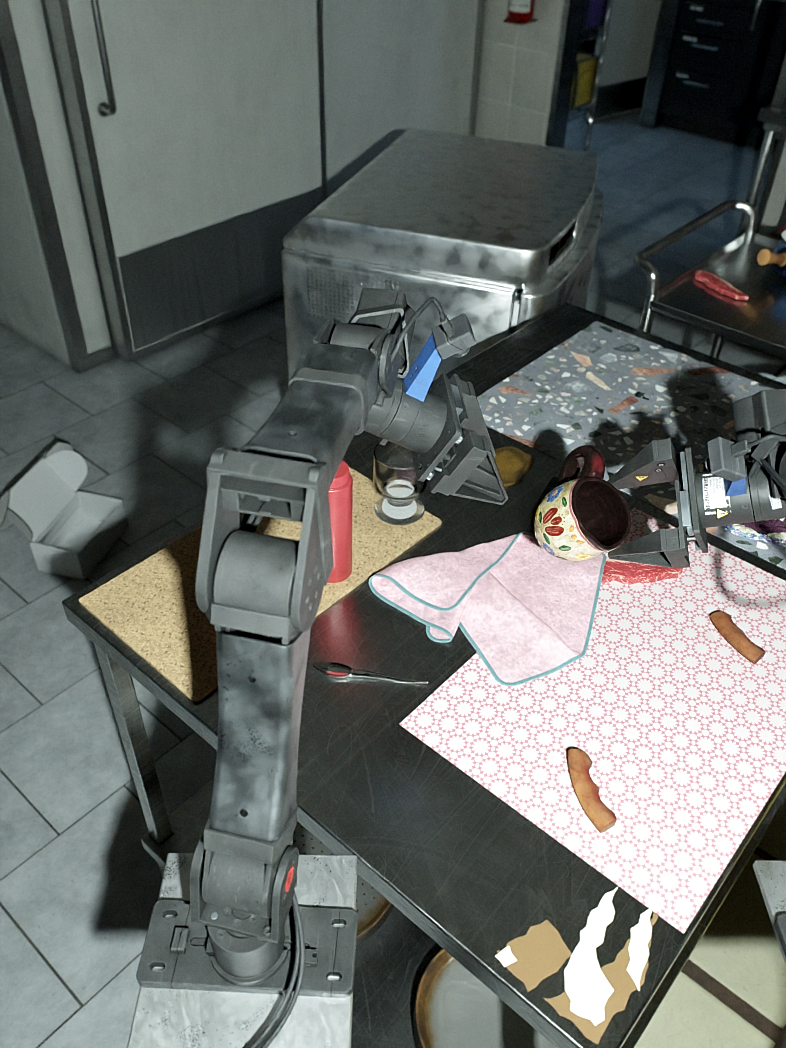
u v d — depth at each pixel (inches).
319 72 133.94
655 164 208.43
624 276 159.98
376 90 149.48
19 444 115.50
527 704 40.40
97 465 112.49
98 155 112.82
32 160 110.10
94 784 76.92
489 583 45.71
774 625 44.62
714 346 88.74
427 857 34.56
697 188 196.49
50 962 65.33
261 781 26.79
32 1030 61.77
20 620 91.57
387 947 54.42
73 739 80.45
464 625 44.03
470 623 44.12
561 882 33.90
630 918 32.89
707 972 65.95
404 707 40.14
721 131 223.11
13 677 85.84
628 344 66.88
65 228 117.64
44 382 127.41
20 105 106.01
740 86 212.26
